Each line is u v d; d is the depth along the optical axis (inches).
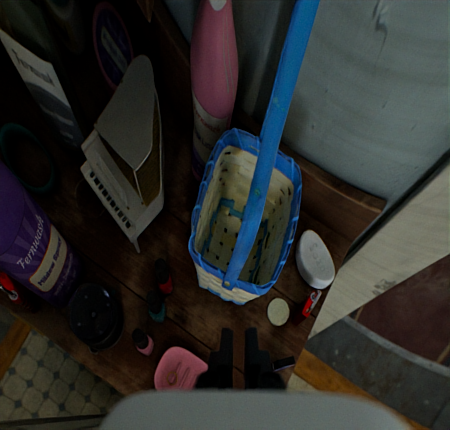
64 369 52.66
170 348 18.20
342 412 2.96
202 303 19.44
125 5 19.16
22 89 20.23
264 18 15.54
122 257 19.64
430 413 52.47
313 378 52.64
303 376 52.66
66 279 17.74
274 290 19.53
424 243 17.87
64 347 19.16
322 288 19.06
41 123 20.15
